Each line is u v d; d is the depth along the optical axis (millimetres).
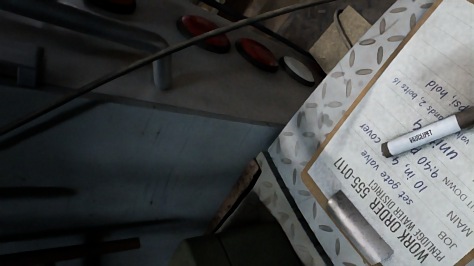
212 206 408
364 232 282
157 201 297
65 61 138
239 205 405
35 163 130
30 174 130
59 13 109
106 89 167
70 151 155
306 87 592
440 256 251
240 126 317
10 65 92
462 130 255
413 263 262
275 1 1750
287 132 364
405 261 267
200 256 225
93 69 163
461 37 263
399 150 268
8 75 89
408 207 271
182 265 223
